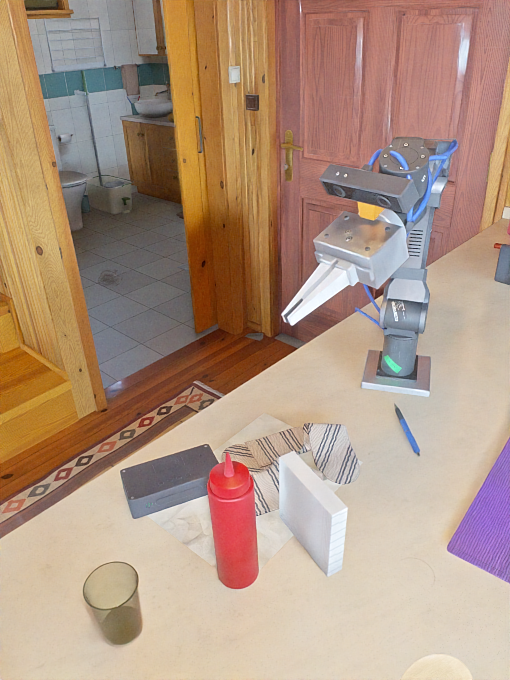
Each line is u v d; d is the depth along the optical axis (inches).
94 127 202.80
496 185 73.78
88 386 96.00
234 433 37.93
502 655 24.11
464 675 16.28
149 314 130.57
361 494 32.68
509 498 31.81
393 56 79.48
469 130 75.96
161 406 98.82
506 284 56.80
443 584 27.29
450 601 26.48
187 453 34.03
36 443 91.35
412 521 30.79
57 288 85.22
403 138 26.04
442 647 24.55
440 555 28.77
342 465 34.59
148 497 31.19
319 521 26.85
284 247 109.37
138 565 28.93
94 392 96.47
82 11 185.39
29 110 72.81
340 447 35.96
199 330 120.71
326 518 26.08
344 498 32.46
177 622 26.08
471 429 37.36
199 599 27.09
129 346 118.01
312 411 39.72
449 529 30.20
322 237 26.89
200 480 32.20
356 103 86.62
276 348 115.14
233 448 36.32
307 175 98.40
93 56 192.25
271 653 24.63
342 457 35.22
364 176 25.06
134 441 90.88
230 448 36.34
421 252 39.56
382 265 25.38
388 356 41.59
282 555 29.16
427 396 40.63
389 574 27.92
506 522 30.32
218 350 115.28
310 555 28.98
